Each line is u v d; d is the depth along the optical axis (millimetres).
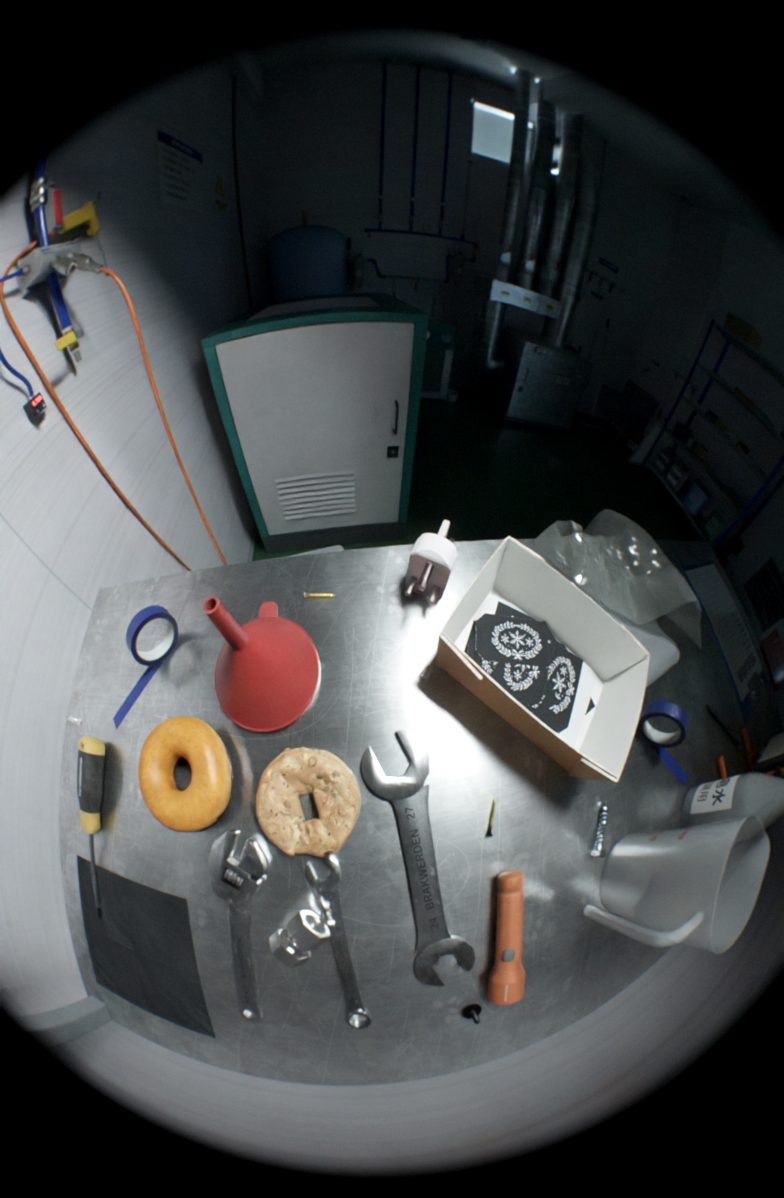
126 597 321
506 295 1403
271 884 181
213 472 970
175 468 696
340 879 189
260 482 1067
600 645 264
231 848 185
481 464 1848
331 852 187
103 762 203
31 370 155
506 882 169
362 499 1226
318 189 916
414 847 199
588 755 221
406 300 1831
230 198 518
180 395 665
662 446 1955
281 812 194
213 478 973
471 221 1174
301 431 924
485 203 1009
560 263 1114
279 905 171
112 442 412
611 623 244
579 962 118
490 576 301
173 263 411
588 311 1692
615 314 1622
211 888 170
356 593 330
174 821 168
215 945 137
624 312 1564
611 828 193
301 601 324
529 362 1761
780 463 586
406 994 125
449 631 261
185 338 615
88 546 374
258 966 133
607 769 184
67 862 135
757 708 222
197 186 290
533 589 297
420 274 1625
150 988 83
